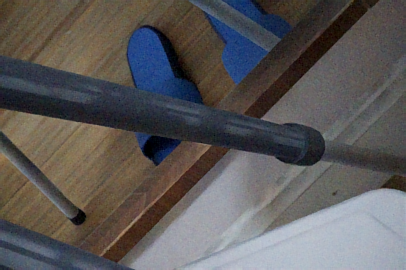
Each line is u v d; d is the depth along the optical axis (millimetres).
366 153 834
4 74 417
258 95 888
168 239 1012
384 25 962
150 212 918
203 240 1048
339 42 942
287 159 711
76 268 315
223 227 1052
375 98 1027
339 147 777
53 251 311
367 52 977
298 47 881
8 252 298
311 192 1070
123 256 943
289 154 694
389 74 1016
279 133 668
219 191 1003
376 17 947
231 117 607
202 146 902
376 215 77
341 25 882
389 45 989
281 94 903
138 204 920
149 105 520
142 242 992
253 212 1052
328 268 68
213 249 1062
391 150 1100
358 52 969
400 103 1044
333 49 945
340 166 1065
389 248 69
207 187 987
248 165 999
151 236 993
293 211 1077
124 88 506
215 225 1041
